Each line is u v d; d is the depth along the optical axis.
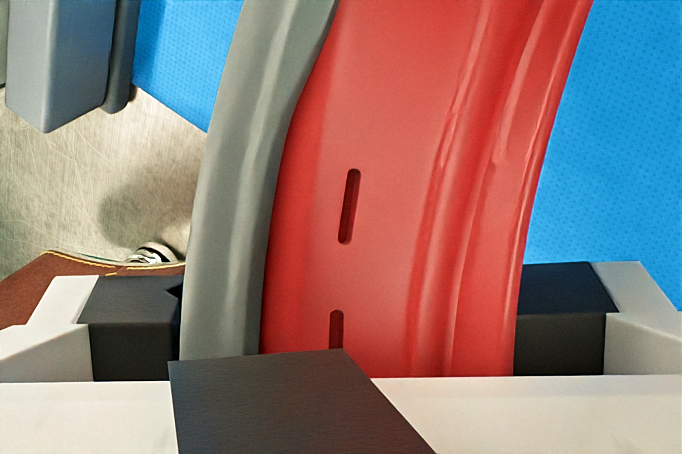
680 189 0.300
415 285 0.108
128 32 0.408
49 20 0.380
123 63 0.416
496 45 0.107
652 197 0.306
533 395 0.076
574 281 0.119
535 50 0.107
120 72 0.418
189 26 0.395
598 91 0.303
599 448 0.070
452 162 0.107
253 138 0.109
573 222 0.326
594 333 0.112
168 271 0.424
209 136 0.112
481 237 0.107
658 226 0.309
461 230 0.107
